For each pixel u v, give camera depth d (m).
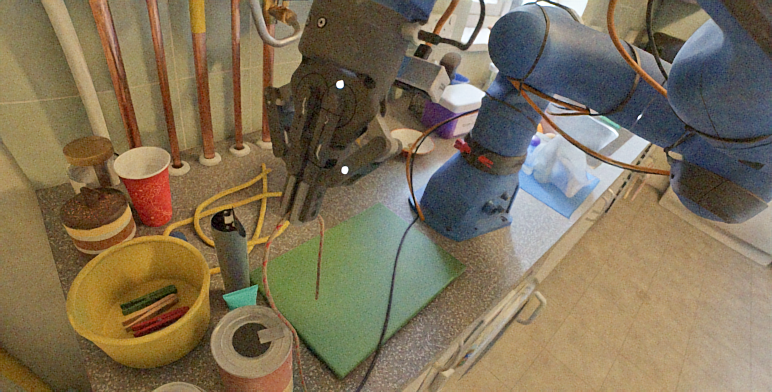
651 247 2.391
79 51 0.446
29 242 0.582
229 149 0.726
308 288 0.501
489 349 1.207
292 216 0.288
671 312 1.925
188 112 0.661
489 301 0.561
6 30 0.424
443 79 0.301
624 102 0.465
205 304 0.401
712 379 1.613
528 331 1.654
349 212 0.656
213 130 0.724
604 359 1.598
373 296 0.513
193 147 0.713
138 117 0.596
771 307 2.143
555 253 1.345
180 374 0.384
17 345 0.672
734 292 2.188
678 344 1.747
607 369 1.557
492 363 1.492
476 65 1.276
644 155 2.106
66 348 0.754
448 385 0.940
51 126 0.507
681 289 2.102
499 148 0.628
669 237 2.546
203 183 0.637
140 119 0.601
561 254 1.630
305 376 0.417
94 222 0.426
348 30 0.219
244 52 0.671
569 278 1.984
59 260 0.454
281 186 0.674
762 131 0.257
